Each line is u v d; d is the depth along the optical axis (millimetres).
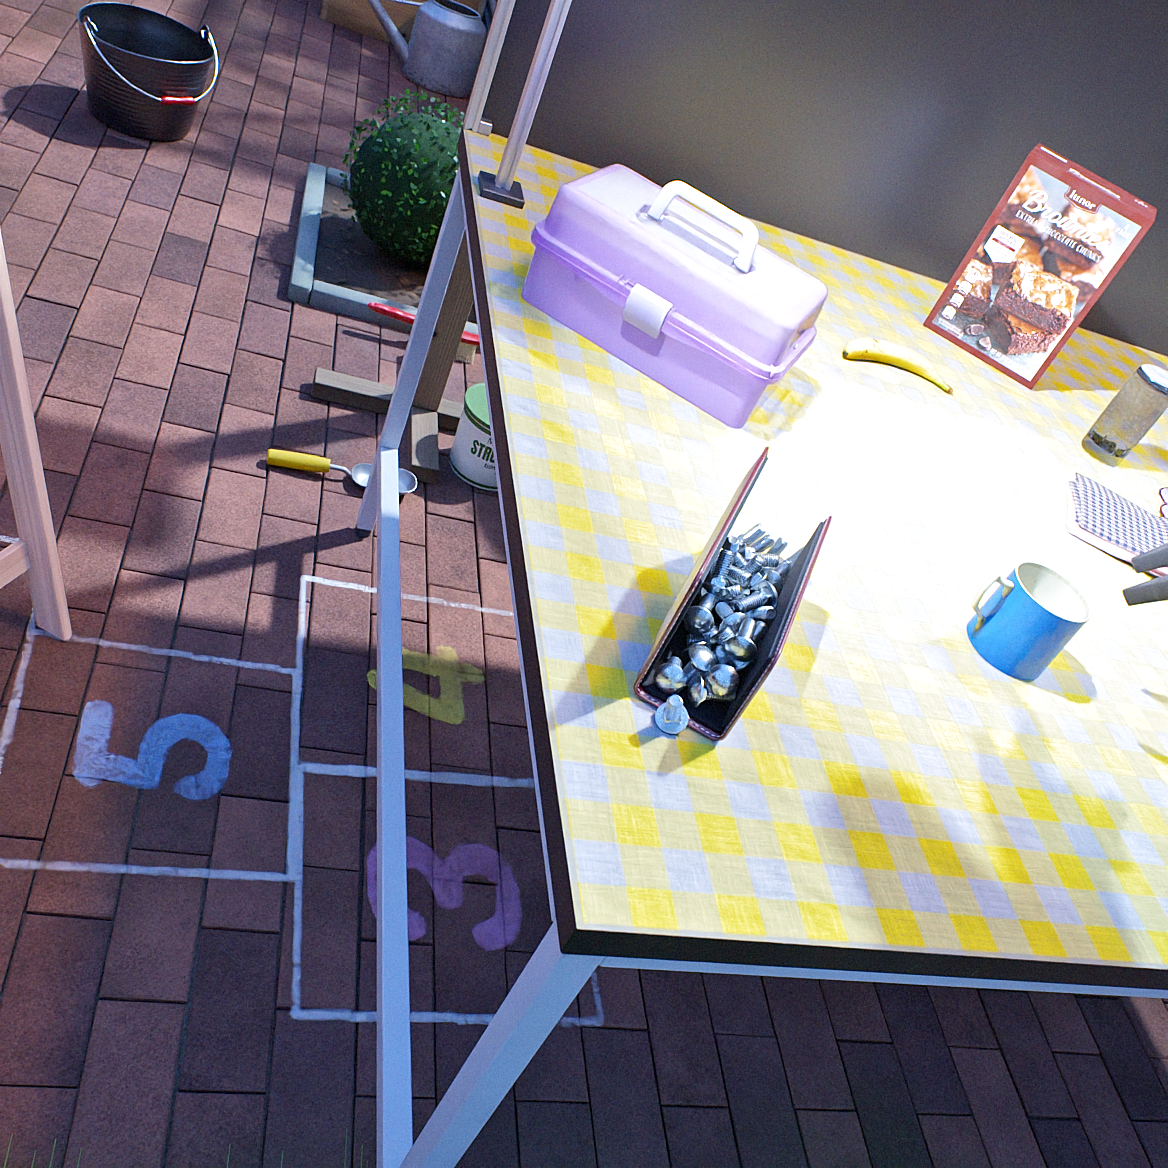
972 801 918
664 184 1711
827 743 903
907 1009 1740
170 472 2000
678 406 1226
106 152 2748
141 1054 1279
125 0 3480
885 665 1013
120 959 1346
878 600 1089
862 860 821
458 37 3793
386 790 1406
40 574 1582
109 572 1779
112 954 1347
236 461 2091
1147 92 1718
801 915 760
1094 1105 1739
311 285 2578
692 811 793
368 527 2051
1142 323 2025
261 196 2883
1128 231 1523
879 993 1743
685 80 1606
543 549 949
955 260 1878
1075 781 993
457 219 1661
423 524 2162
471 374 2632
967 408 1534
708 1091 1510
